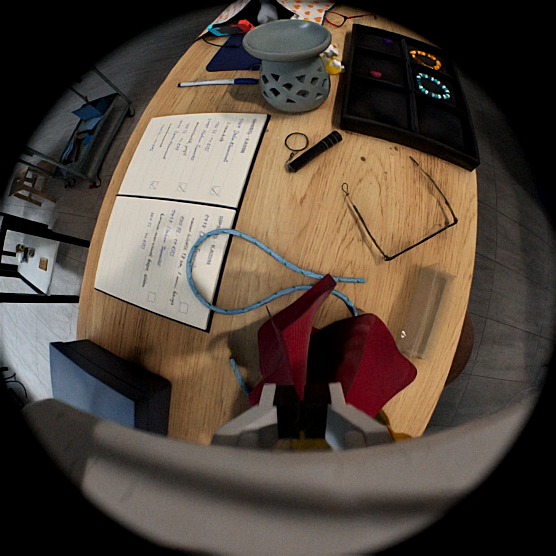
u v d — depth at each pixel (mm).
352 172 290
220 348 304
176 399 310
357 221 287
